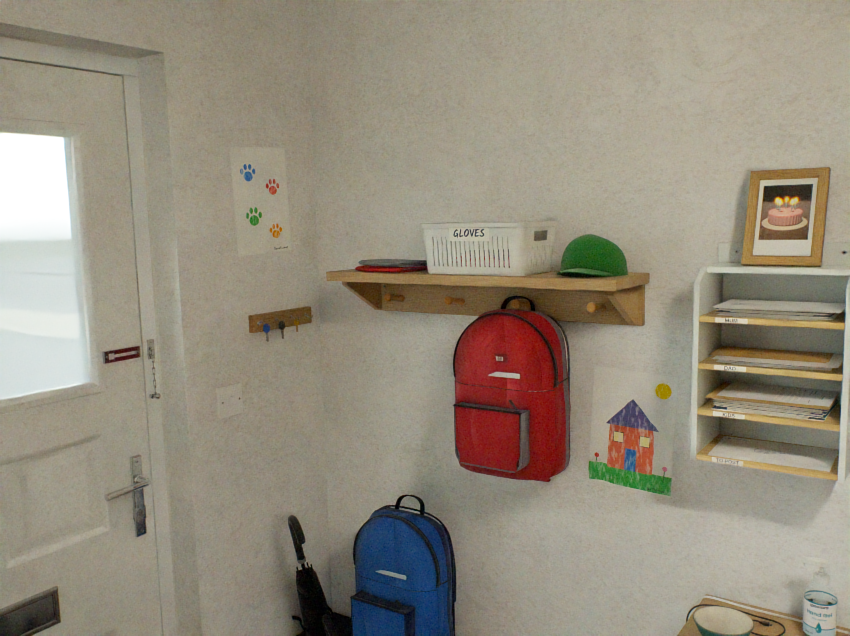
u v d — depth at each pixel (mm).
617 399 1944
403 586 2120
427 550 2107
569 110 1924
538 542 2121
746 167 1713
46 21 1702
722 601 1810
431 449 2285
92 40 1803
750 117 1696
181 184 2013
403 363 2305
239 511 2236
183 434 2089
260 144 2225
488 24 2019
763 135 1686
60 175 1862
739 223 1735
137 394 2058
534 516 2118
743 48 1687
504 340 1887
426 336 2247
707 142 1752
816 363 1538
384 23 2198
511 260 1841
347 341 2416
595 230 1924
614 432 1959
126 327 2020
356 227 2342
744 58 1689
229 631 2230
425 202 2193
